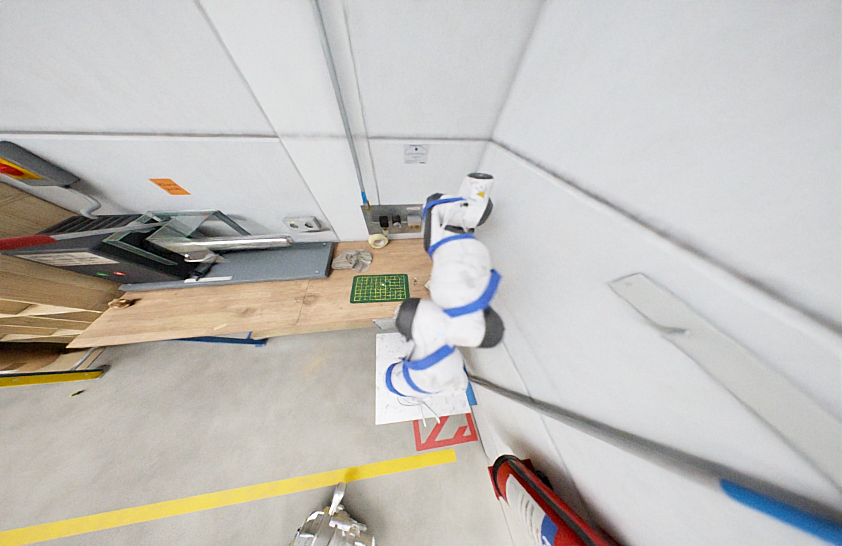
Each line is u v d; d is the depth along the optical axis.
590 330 0.375
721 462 0.234
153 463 0.988
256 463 1.002
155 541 0.827
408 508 0.917
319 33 0.370
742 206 0.198
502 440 0.827
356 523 0.833
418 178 0.737
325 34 0.373
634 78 0.266
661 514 0.301
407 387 0.409
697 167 0.223
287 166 0.635
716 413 0.233
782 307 0.186
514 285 0.599
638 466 0.324
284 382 1.265
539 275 0.489
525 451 0.660
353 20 0.375
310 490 0.945
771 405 0.191
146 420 1.105
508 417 0.748
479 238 0.793
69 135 0.497
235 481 0.956
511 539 0.868
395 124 0.554
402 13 0.374
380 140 0.594
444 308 0.287
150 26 0.356
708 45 0.205
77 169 0.572
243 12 0.353
